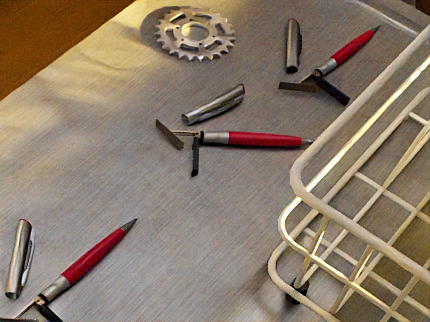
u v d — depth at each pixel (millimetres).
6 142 591
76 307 523
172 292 531
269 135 589
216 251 548
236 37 657
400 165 526
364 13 680
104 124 603
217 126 606
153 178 578
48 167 580
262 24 666
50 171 578
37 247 545
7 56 1814
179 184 576
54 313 511
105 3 1917
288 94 626
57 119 604
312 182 487
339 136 606
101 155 588
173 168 584
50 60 1811
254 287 535
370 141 604
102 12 1900
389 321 526
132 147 592
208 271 540
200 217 562
